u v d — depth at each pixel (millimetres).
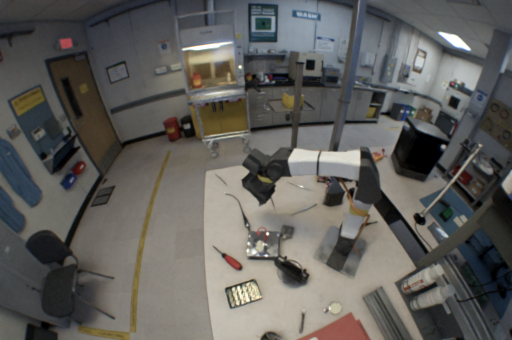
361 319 473
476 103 1565
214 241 700
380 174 1079
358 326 452
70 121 1309
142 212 1694
